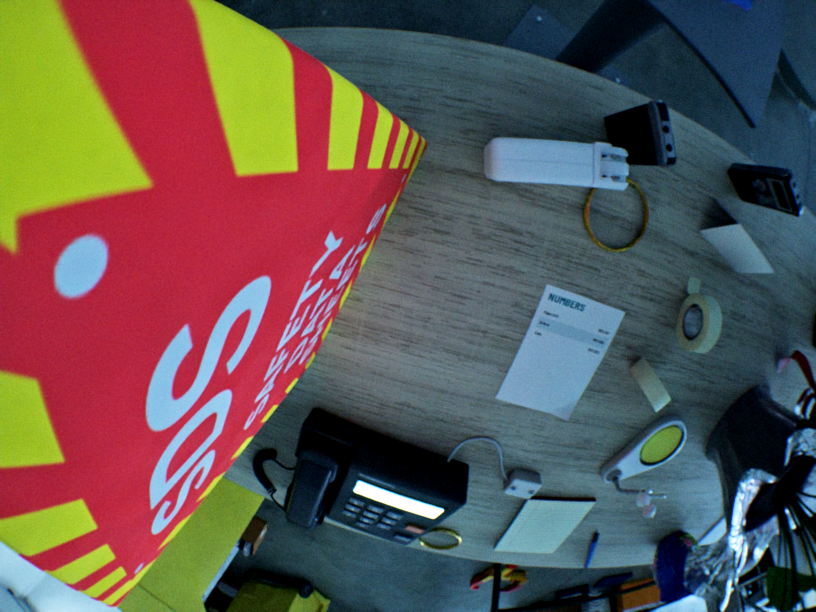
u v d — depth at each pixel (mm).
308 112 67
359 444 354
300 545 2300
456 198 278
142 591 640
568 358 291
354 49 257
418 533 380
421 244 300
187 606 723
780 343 189
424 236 297
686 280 230
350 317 343
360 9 1013
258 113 51
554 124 233
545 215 260
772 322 192
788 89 425
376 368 354
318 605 2560
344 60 263
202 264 63
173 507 128
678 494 292
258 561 2745
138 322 51
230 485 1217
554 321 285
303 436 369
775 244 172
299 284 142
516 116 241
